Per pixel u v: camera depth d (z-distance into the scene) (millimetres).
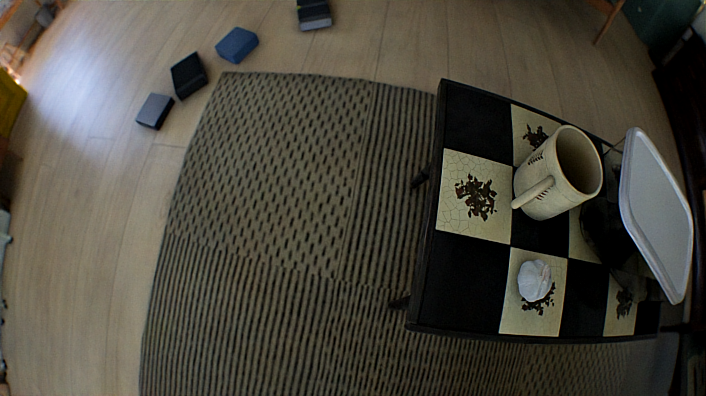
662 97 858
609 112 831
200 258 735
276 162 802
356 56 907
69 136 925
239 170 801
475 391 604
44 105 1047
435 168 358
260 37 962
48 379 596
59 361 630
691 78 538
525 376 599
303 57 917
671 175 218
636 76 908
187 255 739
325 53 917
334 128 823
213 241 747
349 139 811
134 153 854
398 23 953
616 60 932
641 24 942
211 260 733
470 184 349
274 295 703
